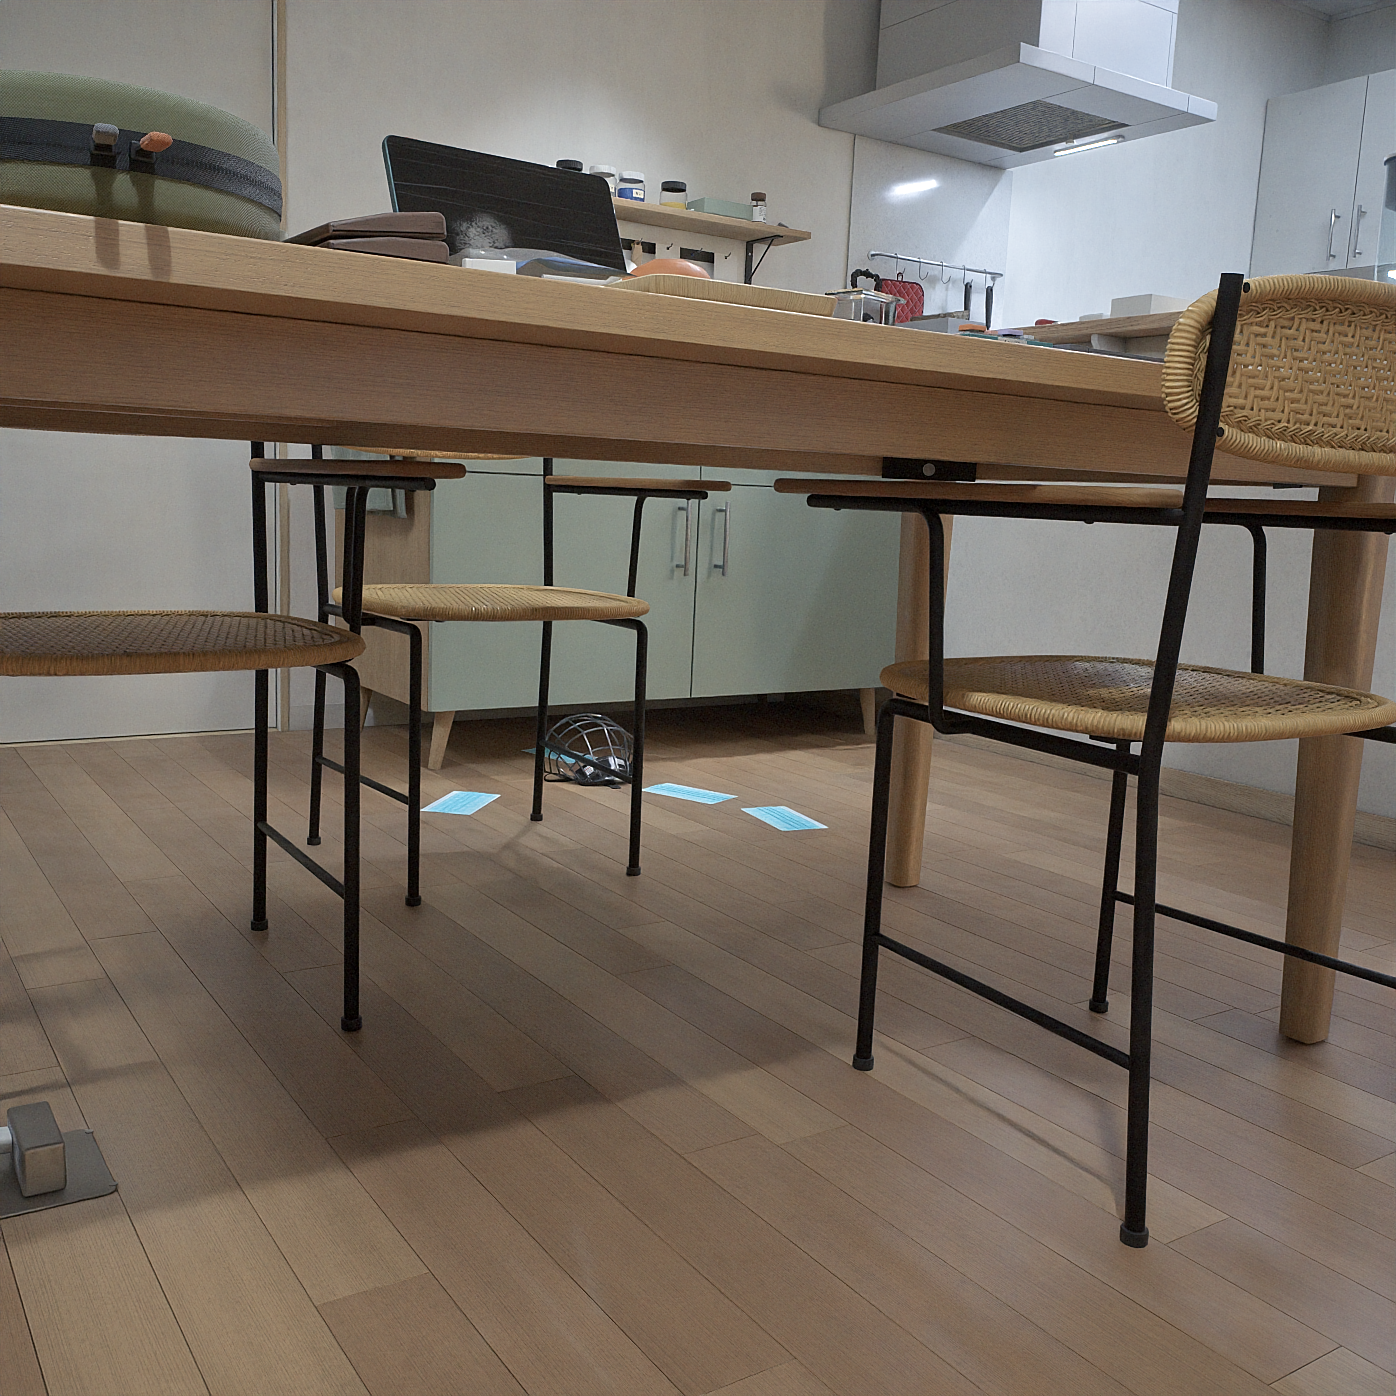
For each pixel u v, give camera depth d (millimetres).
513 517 2822
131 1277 1020
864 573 3367
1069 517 1128
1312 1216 1184
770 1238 1111
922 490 1228
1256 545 1492
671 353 937
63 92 670
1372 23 4807
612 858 2236
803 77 3739
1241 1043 1566
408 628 1889
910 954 1369
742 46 3618
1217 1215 1179
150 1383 902
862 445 1077
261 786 1762
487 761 2974
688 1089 1382
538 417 920
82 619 1571
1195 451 1035
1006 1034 1562
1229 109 4715
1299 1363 977
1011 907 2059
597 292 827
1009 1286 1058
